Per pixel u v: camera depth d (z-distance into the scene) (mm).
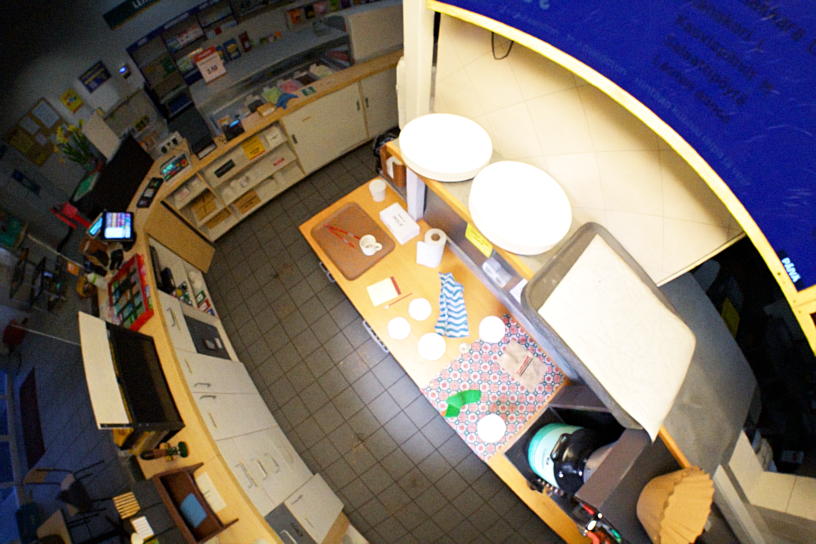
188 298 1781
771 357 1124
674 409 465
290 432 1810
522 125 614
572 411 941
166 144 1667
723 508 453
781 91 105
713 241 356
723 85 169
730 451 473
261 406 1713
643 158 410
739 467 438
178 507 706
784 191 158
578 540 848
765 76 113
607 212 566
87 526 951
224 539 780
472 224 662
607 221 581
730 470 452
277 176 2433
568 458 733
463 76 644
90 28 1300
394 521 1574
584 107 449
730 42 126
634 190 470
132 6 1557
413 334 1260
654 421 408
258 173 2233
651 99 278
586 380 479
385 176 1567
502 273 1130
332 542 1136
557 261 562
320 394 1937
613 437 762
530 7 317
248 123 1825
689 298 700
